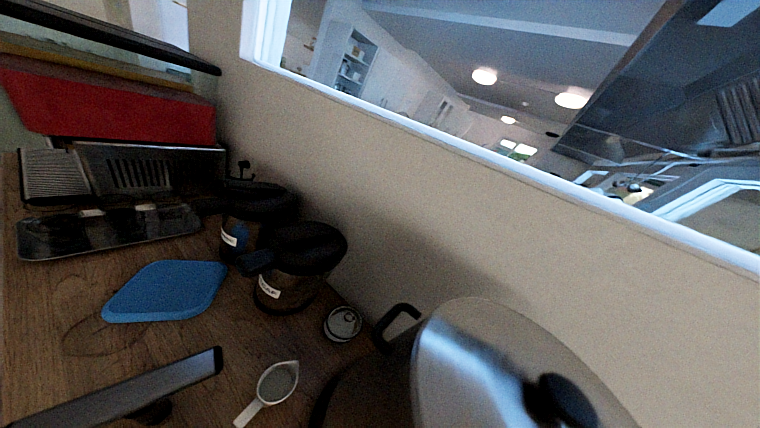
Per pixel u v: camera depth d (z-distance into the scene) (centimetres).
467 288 37.6
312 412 37.4
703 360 23.0
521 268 31.5
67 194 56.2
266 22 60.0
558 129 382.1
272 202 48.5
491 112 476.2
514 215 30.3
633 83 138.2
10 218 49.3
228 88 71.4
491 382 17.4
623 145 235.4
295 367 37.5
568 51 139.2
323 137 49.8
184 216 67.3
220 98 76.9
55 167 63.1
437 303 42.3
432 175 36.1
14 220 49.2
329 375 43.9
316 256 38.4
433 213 37.8
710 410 23.7
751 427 22.2
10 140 140.5
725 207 406.7
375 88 241.3
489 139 611.8
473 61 219.8
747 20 76.8
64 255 45.9
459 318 23.2
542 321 31.6
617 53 122.8
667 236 22.3
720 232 417.2
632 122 142.5
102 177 56.3
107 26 50.8
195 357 25.0
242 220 47.4
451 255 37.8
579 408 15.8
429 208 38.0
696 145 129.9
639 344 25.8
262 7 56.8
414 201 39.5
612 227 24.6
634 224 23.5
